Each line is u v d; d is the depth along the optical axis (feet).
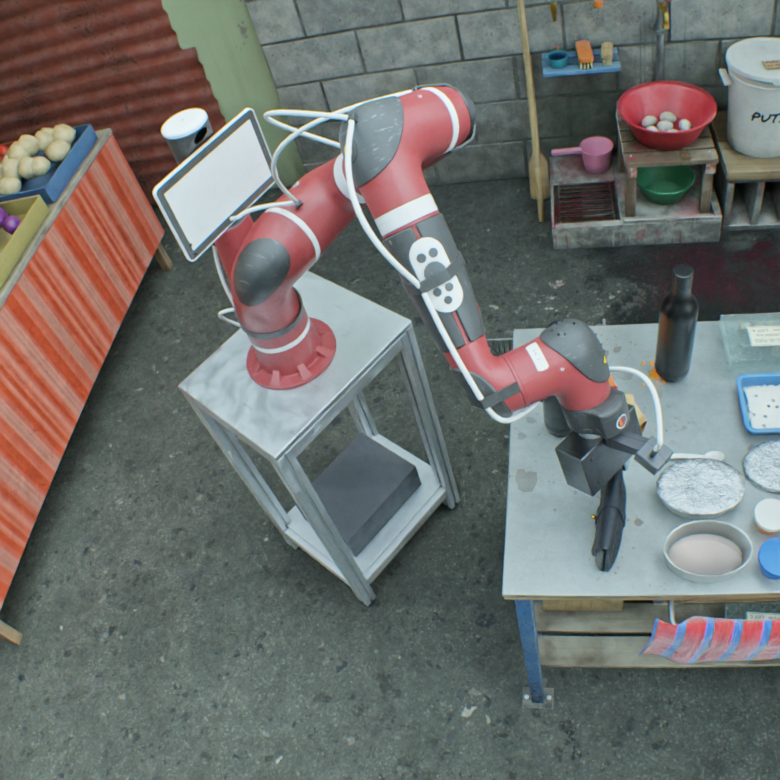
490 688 6.082
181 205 3.962
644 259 8.828
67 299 8.386
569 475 3.815
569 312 8.569
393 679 6.335
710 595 3.630
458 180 10.576
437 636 6.501
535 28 8.526
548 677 6.020
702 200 8.445
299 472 5.078
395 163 3.210
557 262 9.138
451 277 3.278
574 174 9.609
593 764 5.463
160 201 3.833
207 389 5.346
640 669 5.859
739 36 8.086
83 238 8.692
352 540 6.470
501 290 9.053
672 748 5.378
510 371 3.393
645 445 3.464
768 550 3.541
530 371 3.375
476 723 5.916
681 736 5.418
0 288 7.376
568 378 3.391
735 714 5.406
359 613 6.821
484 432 7.793
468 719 5.954
